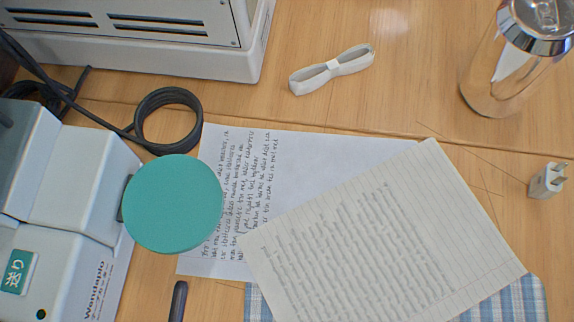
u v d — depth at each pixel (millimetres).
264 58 479
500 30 344
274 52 481
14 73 491
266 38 461
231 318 388
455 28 478
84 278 323
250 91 466
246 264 402
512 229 398
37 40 440
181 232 344
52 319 294
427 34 477
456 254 392
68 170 332
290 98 460
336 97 457
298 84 450
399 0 495
